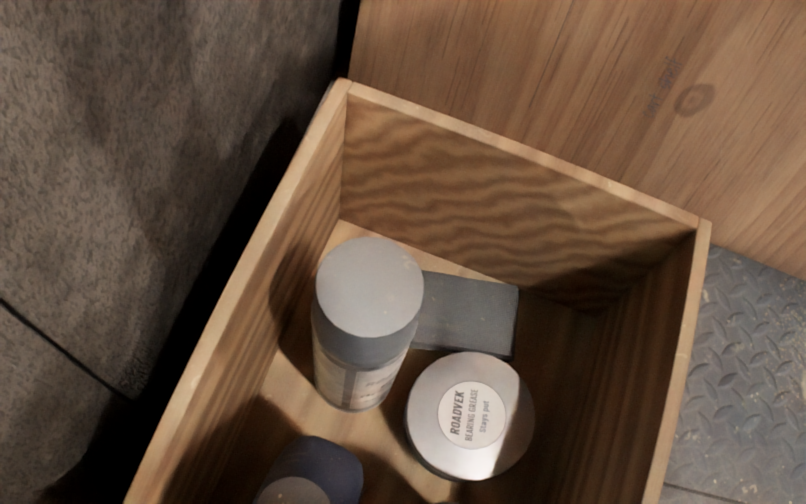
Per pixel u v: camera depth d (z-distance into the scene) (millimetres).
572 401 570
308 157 419
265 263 406
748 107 532
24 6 192
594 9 513
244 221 557
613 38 527
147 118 316
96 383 355
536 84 585
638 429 401
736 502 552
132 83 287
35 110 221
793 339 628
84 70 244
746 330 626
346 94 446
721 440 574
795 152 547
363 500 516
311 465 350
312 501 313
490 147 441
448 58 592
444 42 580
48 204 252
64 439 331
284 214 407
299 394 546
